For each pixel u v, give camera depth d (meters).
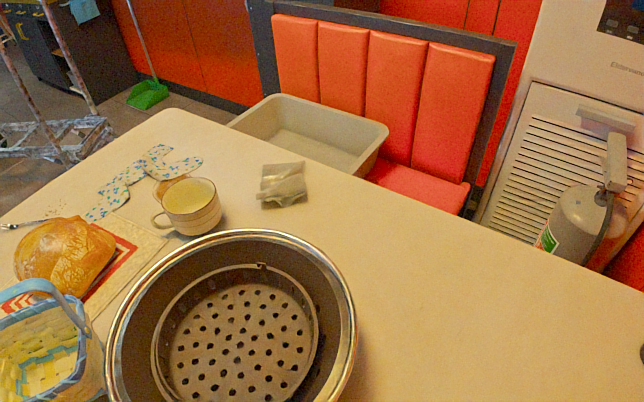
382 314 0.598
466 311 0.595
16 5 2.420
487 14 1.244
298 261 0.575
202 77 2.442
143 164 0.865
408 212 0.757
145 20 2.392
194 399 0.477
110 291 0.645
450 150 1.196
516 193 1.255
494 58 0.960
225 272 0.582
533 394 0.494
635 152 0.937
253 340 0.553
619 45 0.807
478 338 0.561
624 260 1.118
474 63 0.977
